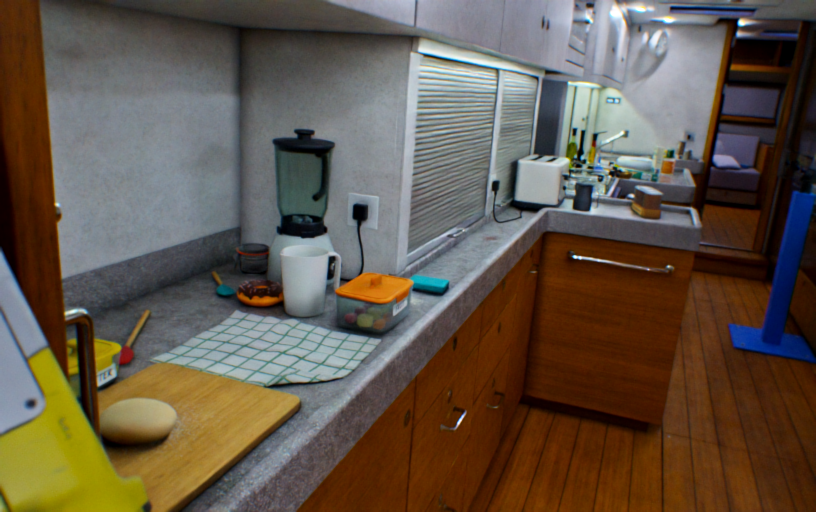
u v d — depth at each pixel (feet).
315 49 5.128
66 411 0.923
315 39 5.108
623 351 9.102
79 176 4.052
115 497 0.919
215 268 5.482
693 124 18.684
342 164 5.274
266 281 4.820
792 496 8.098
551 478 8.106
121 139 4.325
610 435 9.241
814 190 14.128
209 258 5.400
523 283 8.187
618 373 9.199
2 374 0.893
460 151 6.651
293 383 3.544
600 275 8.973
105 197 4.274
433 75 5.509
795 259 12.682
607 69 13.411
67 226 4.026
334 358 3.866
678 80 18.561
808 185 12.375
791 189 16.612
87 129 4.053
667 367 8.938
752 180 26.113
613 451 8.829
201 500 2.532
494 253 6.260
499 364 7.453
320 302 4.549
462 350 5.584
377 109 5.060
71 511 0.873
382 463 4.017
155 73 4.520
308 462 2.881
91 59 4.000
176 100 4.758
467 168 7.010
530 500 7.640
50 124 3.801
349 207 5.334
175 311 4.458
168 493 2.476
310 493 2.954
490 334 6.660
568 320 9.279
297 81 5.246
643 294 8.827
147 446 2.770
